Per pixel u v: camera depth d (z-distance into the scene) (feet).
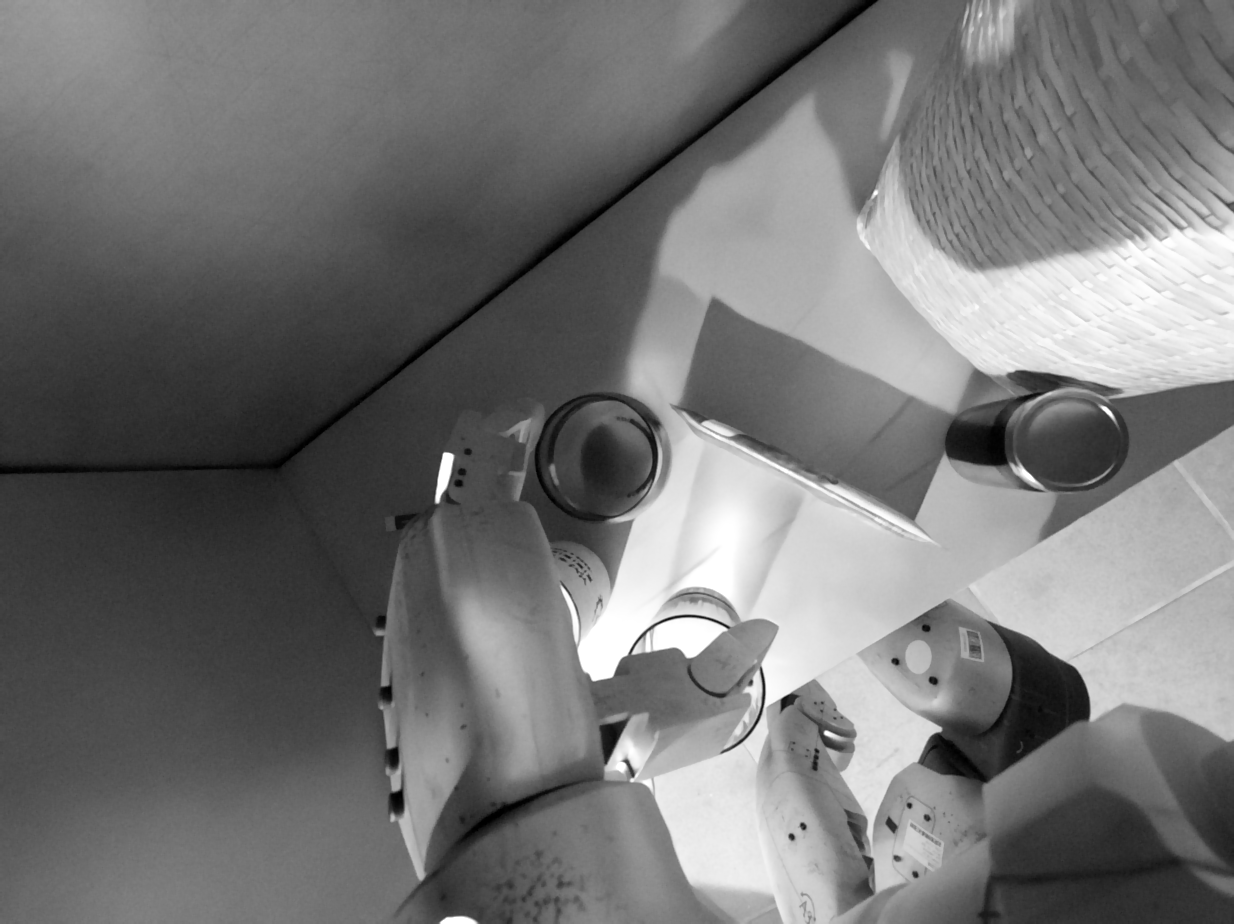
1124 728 0.200
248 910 0.808
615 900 0.269
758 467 1.097
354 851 1.000
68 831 0.694
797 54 1.204
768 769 1.843
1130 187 0.512
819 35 1.189
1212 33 0.386
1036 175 0.601
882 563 1.168
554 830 0.290
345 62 0.647
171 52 0.537
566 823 0.294
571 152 1.042
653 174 1.261
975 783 1.099
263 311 0.926
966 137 0.702
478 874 0.276
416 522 0.452
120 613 0.901
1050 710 1.151
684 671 0.499
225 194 0.702
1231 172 0.431
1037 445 0.871
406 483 1.365
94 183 0.598
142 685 0.866
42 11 0.458
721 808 3.562
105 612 0.883
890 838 1.186
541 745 0.341
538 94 0.868
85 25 0.482
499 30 0.730
